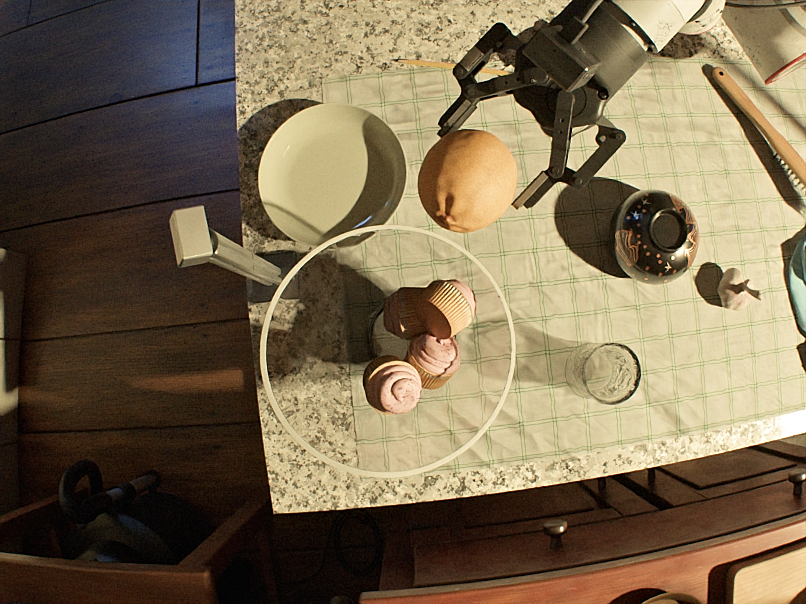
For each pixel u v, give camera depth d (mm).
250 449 1520
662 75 848
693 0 414
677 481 987
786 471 872
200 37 1584
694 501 833
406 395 680
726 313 827
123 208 1568
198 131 1568
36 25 1597
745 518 706
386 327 763
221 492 1514
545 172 496
